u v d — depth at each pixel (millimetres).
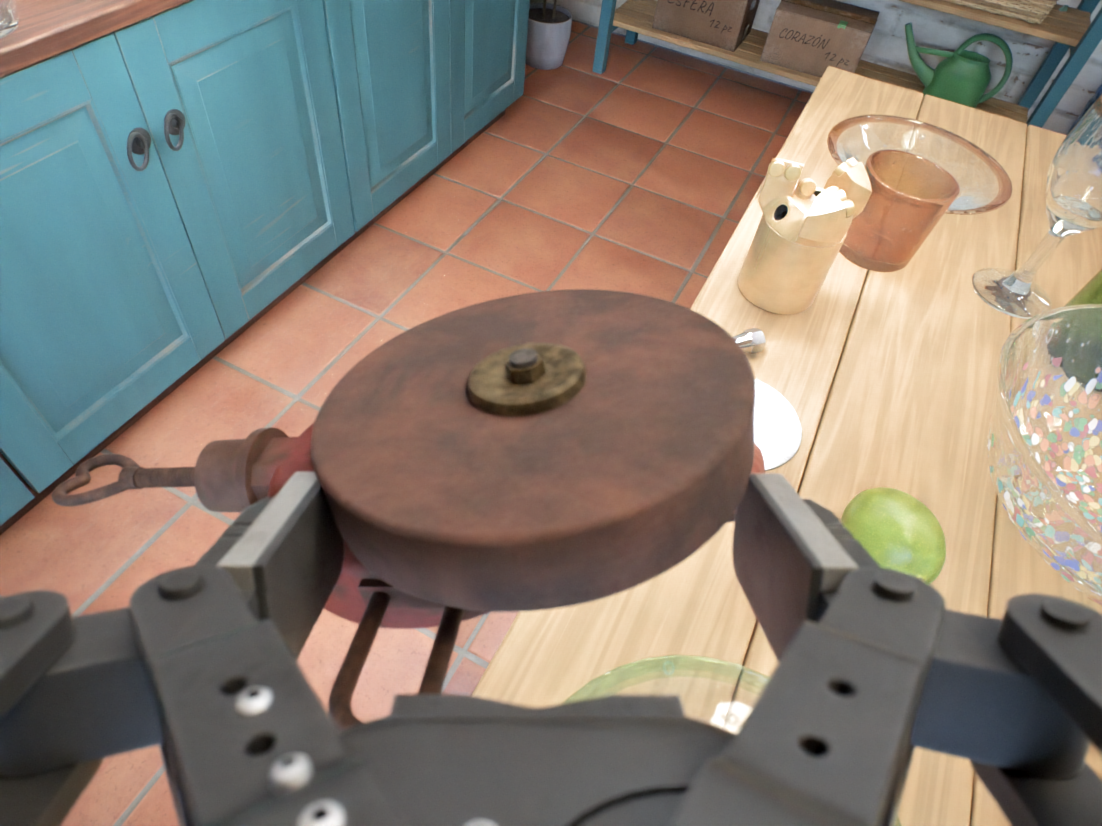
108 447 1380
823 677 68
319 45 1372
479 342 157
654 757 66
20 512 1259
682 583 464
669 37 2454
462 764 65
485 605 113
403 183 1850
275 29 1265
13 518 1251
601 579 110
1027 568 496
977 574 489
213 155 1253
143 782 1020
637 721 71
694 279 1881
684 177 2205
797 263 604
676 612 451
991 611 472
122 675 86
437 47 1737
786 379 595
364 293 1730
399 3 1540
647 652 432
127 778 1021
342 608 150
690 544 116
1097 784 86
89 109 1018
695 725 70
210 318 1408
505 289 1787
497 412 131
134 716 88
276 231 1481
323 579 126
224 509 182
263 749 61
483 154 2187
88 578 1207
